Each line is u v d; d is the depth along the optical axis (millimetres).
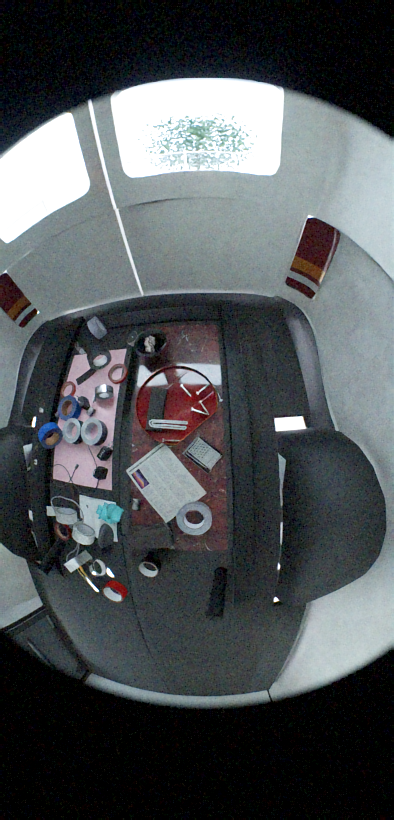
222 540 563
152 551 532
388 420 394
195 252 689
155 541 468
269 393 801
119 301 1027
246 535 538
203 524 552
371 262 335
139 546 456
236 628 337
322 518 346
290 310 998
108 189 313
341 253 474
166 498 629
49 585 338
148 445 708
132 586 454
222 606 313
